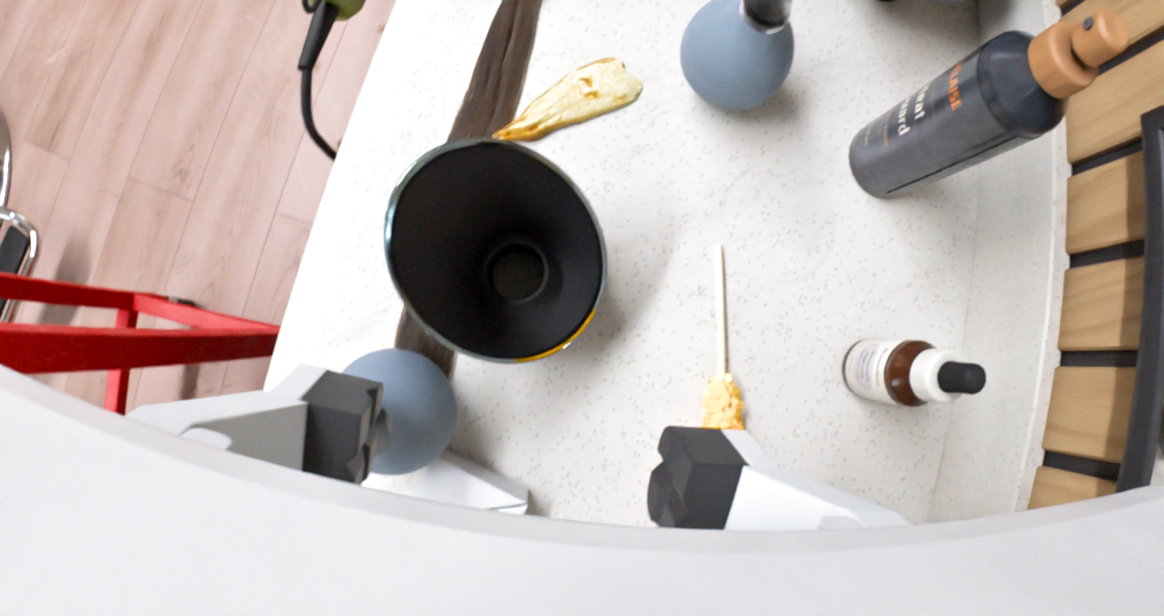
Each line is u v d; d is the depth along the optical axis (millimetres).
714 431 93
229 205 1141
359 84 1207
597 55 344
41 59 1255
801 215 315
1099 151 225
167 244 1120
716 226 315
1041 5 277
